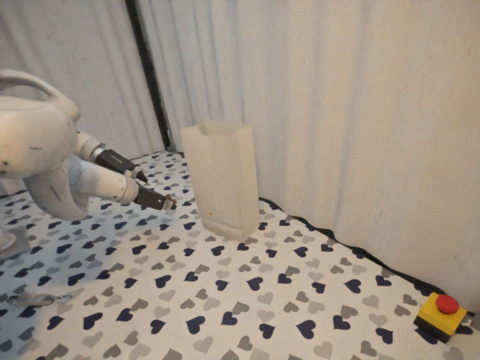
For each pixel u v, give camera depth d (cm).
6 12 96.8
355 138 64.4
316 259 77.4
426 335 57.2
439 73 47.5
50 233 94.3
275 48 71.7
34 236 93.3
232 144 67.1
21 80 63.3
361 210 73.2
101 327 62.6
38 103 40.9
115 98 129.9
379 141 61.5
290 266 75.6
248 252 81.2
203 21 90.3
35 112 36.0
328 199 82.1
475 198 52.6
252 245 83.8
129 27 122.1
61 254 84.7
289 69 70.0
